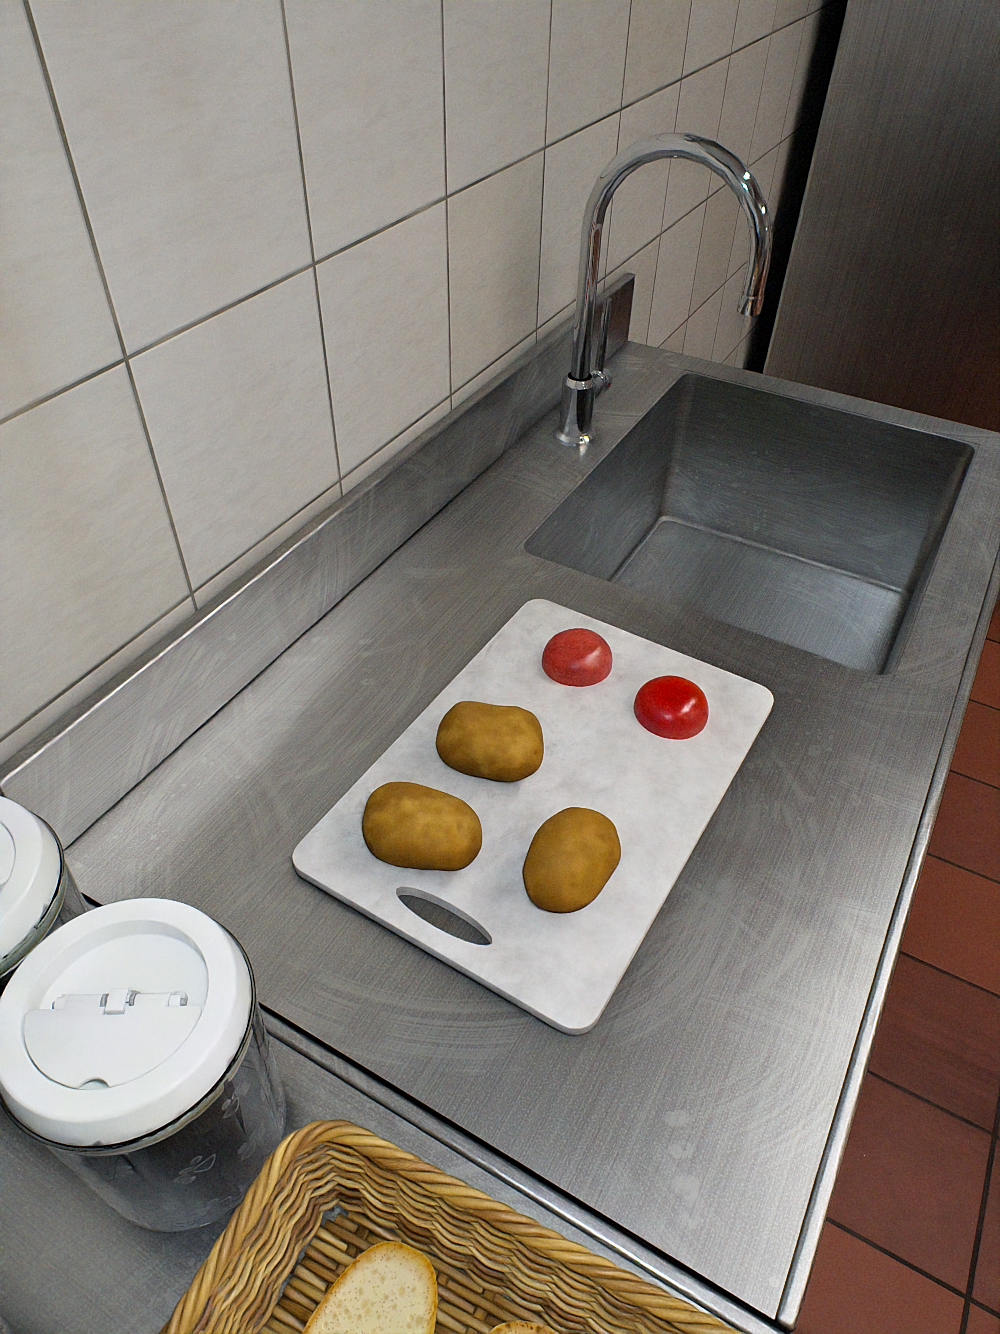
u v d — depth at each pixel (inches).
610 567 52.74
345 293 31.05
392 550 38.78
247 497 30.38
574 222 44.24
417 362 36.50
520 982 24.50
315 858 27.24
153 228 23.42
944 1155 55.10
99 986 18.16
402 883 26.66
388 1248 19.49
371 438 35.56
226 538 30.19
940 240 70.25
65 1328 19.20
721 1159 21.80
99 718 27.07
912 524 50.67
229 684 32.08
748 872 27.65
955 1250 51.48
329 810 29.07
